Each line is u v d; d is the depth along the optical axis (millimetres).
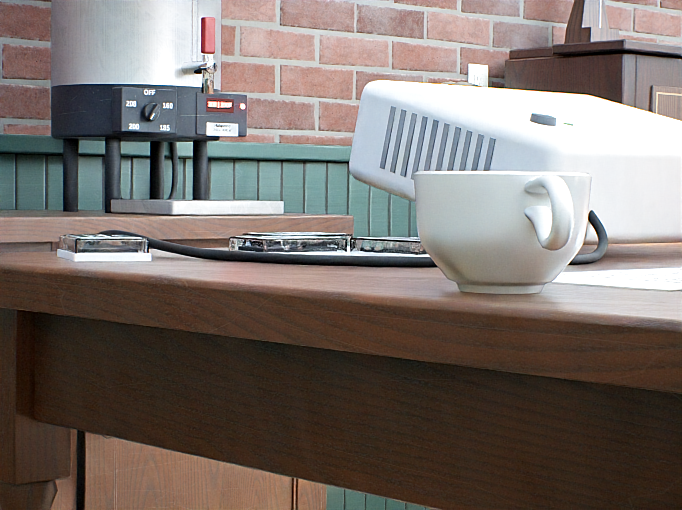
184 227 2554
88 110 2682
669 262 1152
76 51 2692
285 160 3387
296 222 2716
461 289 810
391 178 1239
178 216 2548
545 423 764
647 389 658
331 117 3488
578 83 3636
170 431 991
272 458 917
